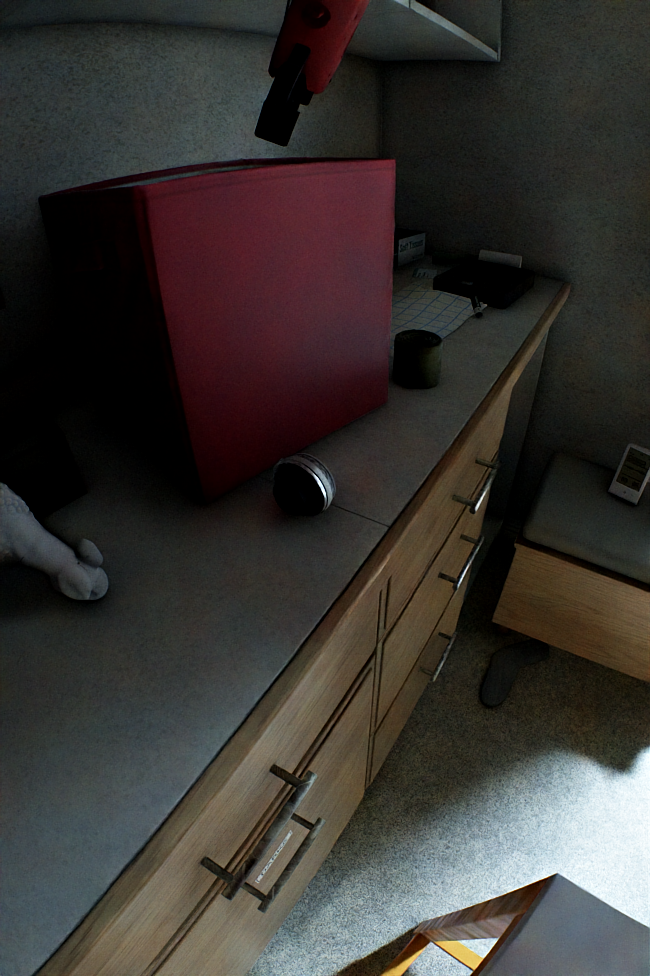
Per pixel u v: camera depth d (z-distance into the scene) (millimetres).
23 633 342
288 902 696
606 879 841
